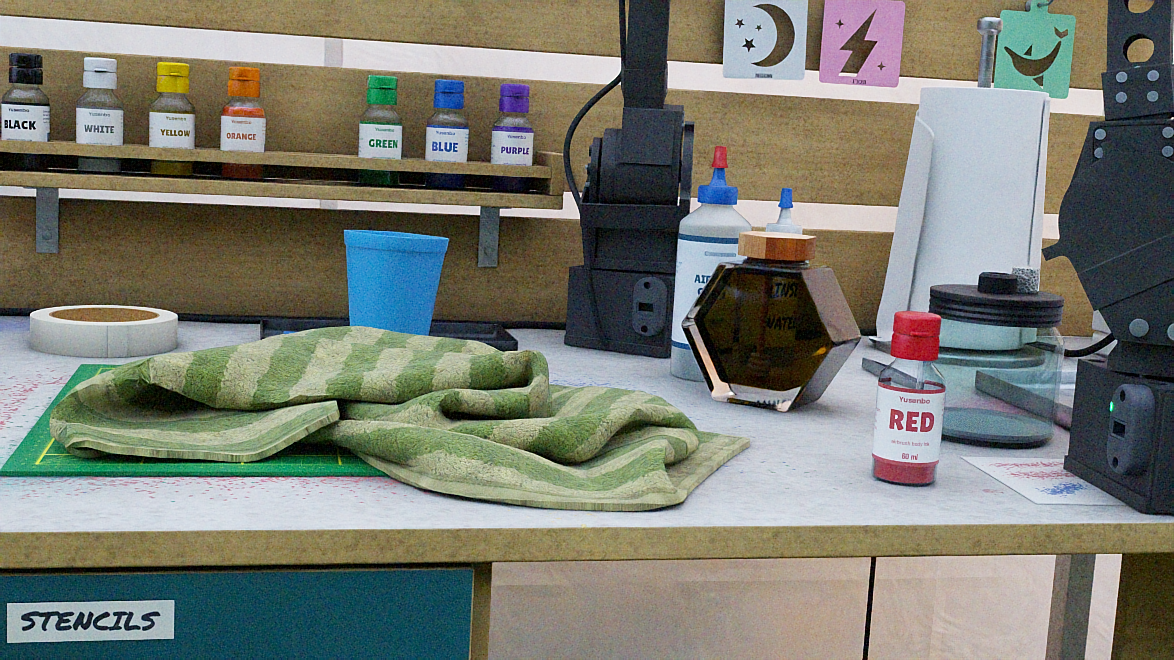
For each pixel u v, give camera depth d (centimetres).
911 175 125.7
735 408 96.2
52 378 93.3
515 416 77.0
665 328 115.3
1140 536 72.5
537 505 68.3
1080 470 80.7
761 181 133.0
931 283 123.2
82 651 62.2
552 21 126.6
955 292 89.0
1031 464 83.7
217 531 62.3
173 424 76.8
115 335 101.9
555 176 120.8
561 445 73.7
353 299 99.1
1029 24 134.8
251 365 78.8
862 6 130.5
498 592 155.9
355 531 63.6
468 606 65.7
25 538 60.5
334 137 124.0
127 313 110.3
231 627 63.4
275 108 122.5
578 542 66.0
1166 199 74.1
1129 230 75.0
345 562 63.7
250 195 115.6
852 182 135.0
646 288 114.7
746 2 128.7
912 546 69.8
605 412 75.4
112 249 121.3
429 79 125.0
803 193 134.1
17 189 138.9
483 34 125.4
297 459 74.2
